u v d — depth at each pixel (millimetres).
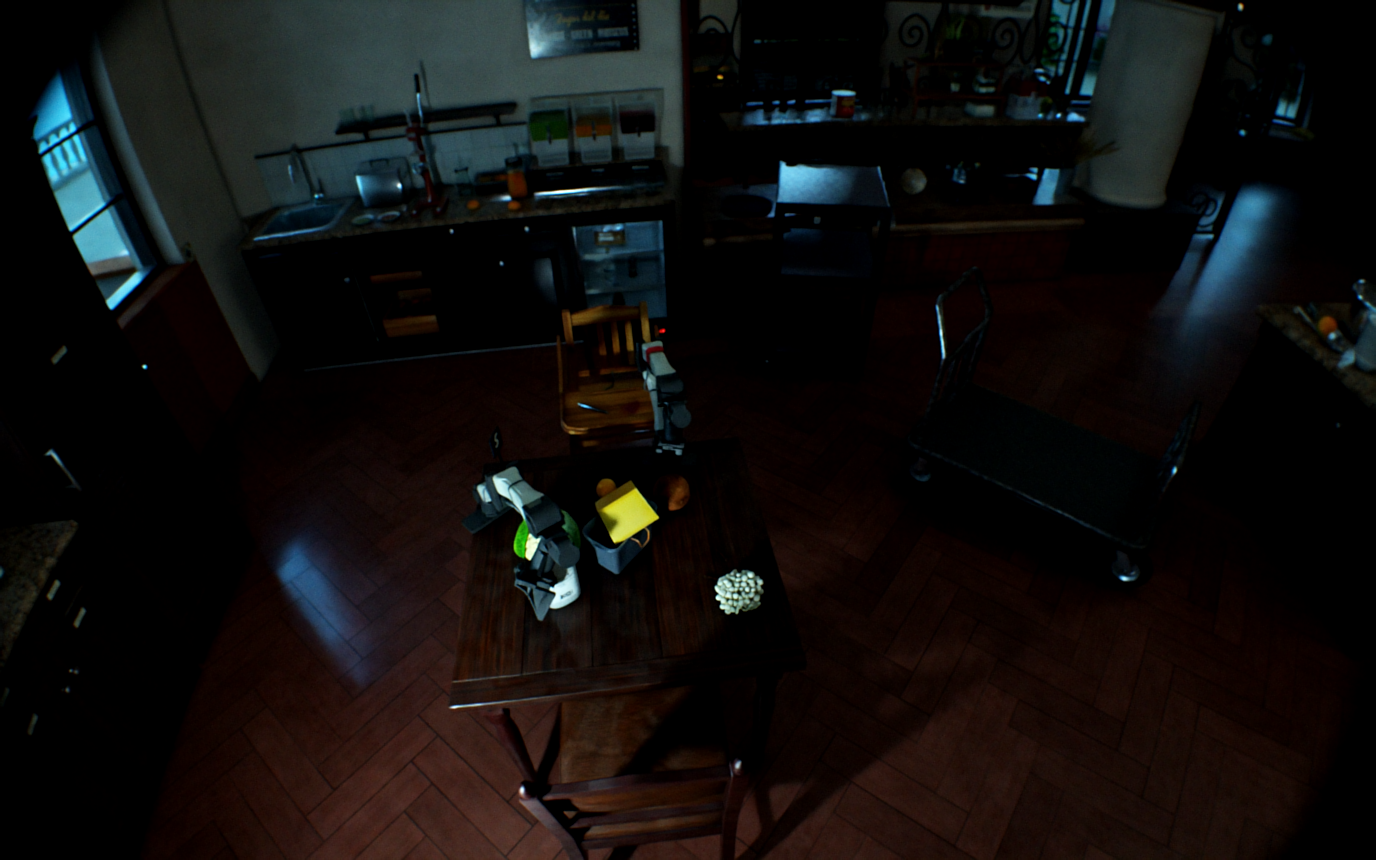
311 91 3413
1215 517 2879
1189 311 4358
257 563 2844
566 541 1451
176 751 2157
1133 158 4378
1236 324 4227
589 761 1709
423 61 3415
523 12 3328
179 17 2999
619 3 3352
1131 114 4220
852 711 2269
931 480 3022
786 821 1996
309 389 3883
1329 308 2603
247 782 2086
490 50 3432
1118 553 2531
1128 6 3901
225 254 3638
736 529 1939
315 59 3307
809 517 2975
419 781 2110
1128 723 2164
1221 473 2982
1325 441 2387
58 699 1662
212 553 2599
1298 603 2477
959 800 2014
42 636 1641
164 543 2299
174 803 2010
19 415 1643
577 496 2063
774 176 6489
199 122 3371
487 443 3440
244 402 3739
